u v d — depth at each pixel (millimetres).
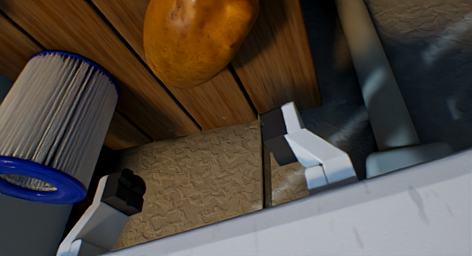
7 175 275
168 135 438
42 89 271
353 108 384
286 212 72
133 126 421
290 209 72
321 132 384
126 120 409
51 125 257
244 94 356
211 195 400
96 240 124
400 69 387
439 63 368
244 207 370
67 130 270
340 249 60
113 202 127
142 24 271
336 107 396
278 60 304
